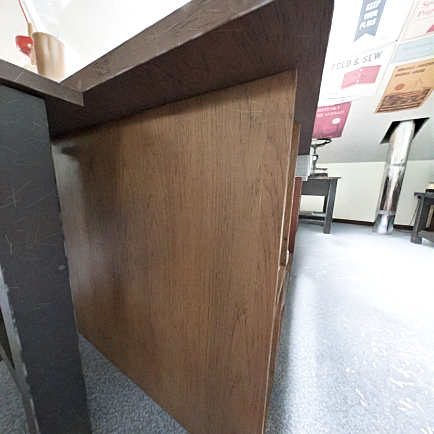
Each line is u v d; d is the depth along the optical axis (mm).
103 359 588
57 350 282
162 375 440
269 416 453
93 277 552
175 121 303
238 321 299
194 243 323
